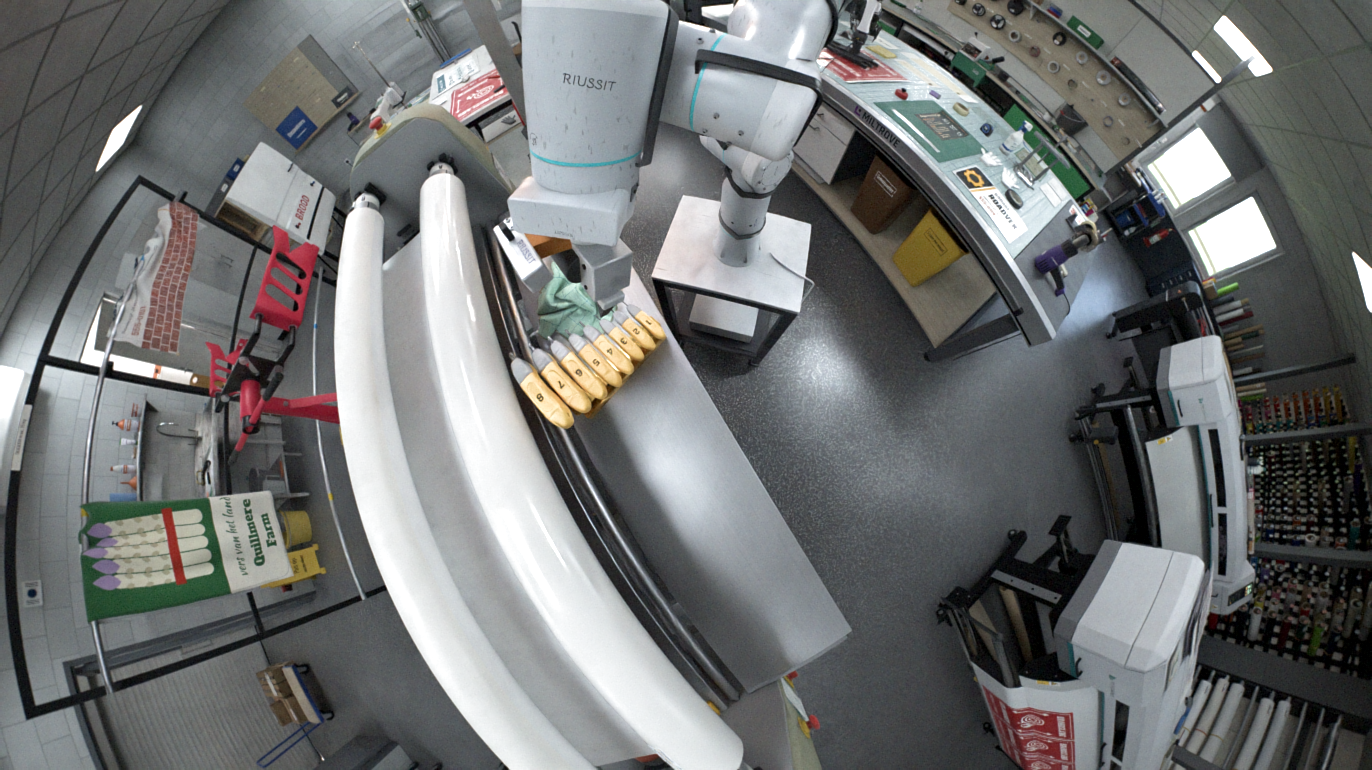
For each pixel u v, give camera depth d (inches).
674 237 35.79
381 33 43.48
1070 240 24.12
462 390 14.11
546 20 3.57
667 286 36.17
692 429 26.16
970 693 40.66
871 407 61.70
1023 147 40.32
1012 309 33.79
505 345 27.65
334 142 64.06
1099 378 62.90
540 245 9.60
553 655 14.27
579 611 11.82
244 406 16.51
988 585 45.34
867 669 46.60
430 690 40.47
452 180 19.63
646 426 26.20
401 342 19.45
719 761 9.34
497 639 14.23
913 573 52.45
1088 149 48.29
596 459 25.49
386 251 24.61
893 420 60.98
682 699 11.40
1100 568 19.98
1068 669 15.58
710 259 35.05
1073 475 55.28
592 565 14.07
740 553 23.65
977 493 56.24
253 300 45.22
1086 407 52.22
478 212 30.25
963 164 35.94
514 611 15.01
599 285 11.45
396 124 15.31
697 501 24.74
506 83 26.46
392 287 20.77
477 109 39.57
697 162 77.54
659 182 75.60
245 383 17.43
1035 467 56.85
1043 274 31.13
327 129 56.79
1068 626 18.10
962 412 61.13
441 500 16.63
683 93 7.33
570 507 24.23
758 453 59.70
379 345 14.68
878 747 38.60
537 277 9.26
